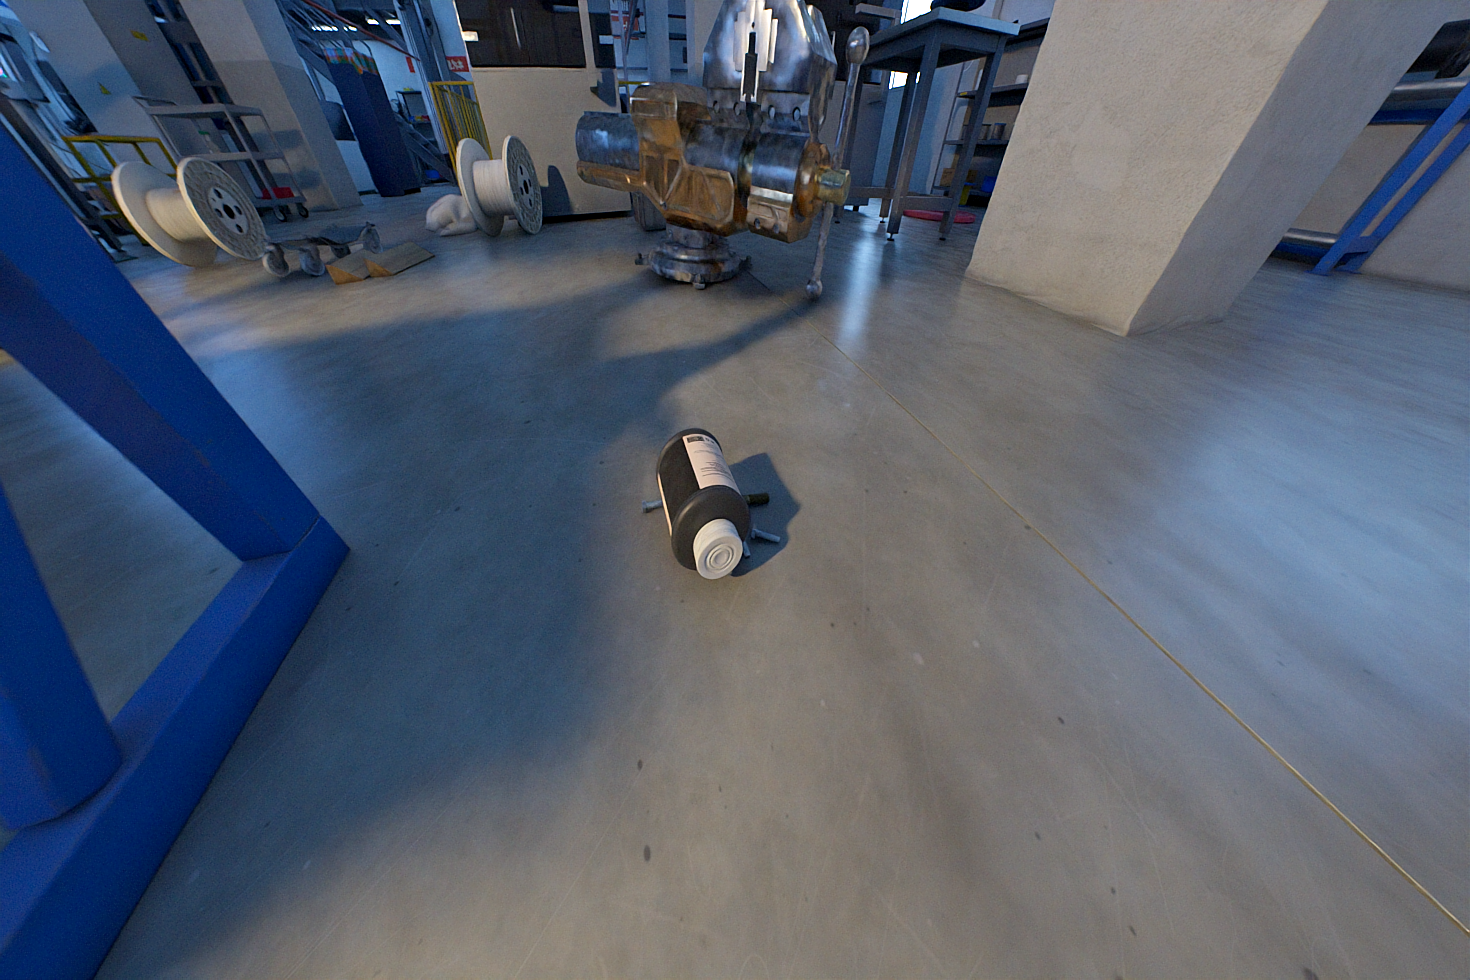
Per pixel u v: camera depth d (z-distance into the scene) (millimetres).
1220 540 397
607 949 188
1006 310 1022
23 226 177
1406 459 520
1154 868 207
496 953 185
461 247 1766
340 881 202
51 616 178
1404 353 882
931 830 224
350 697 276
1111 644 310
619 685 290
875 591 353
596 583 358
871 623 329
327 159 4004
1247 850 210
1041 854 214
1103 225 902
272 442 536
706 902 202
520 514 424
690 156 992
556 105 1967
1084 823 223
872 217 2549
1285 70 603
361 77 5008
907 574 366
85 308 199
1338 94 673
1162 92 756
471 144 1765
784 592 353
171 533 398
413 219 2876
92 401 213
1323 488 466
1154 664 296
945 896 202
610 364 717
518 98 1899
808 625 328
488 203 1843
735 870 212
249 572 298
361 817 223
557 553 384
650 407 597
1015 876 207
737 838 223
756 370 696
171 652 245
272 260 1392
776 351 762
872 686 289
